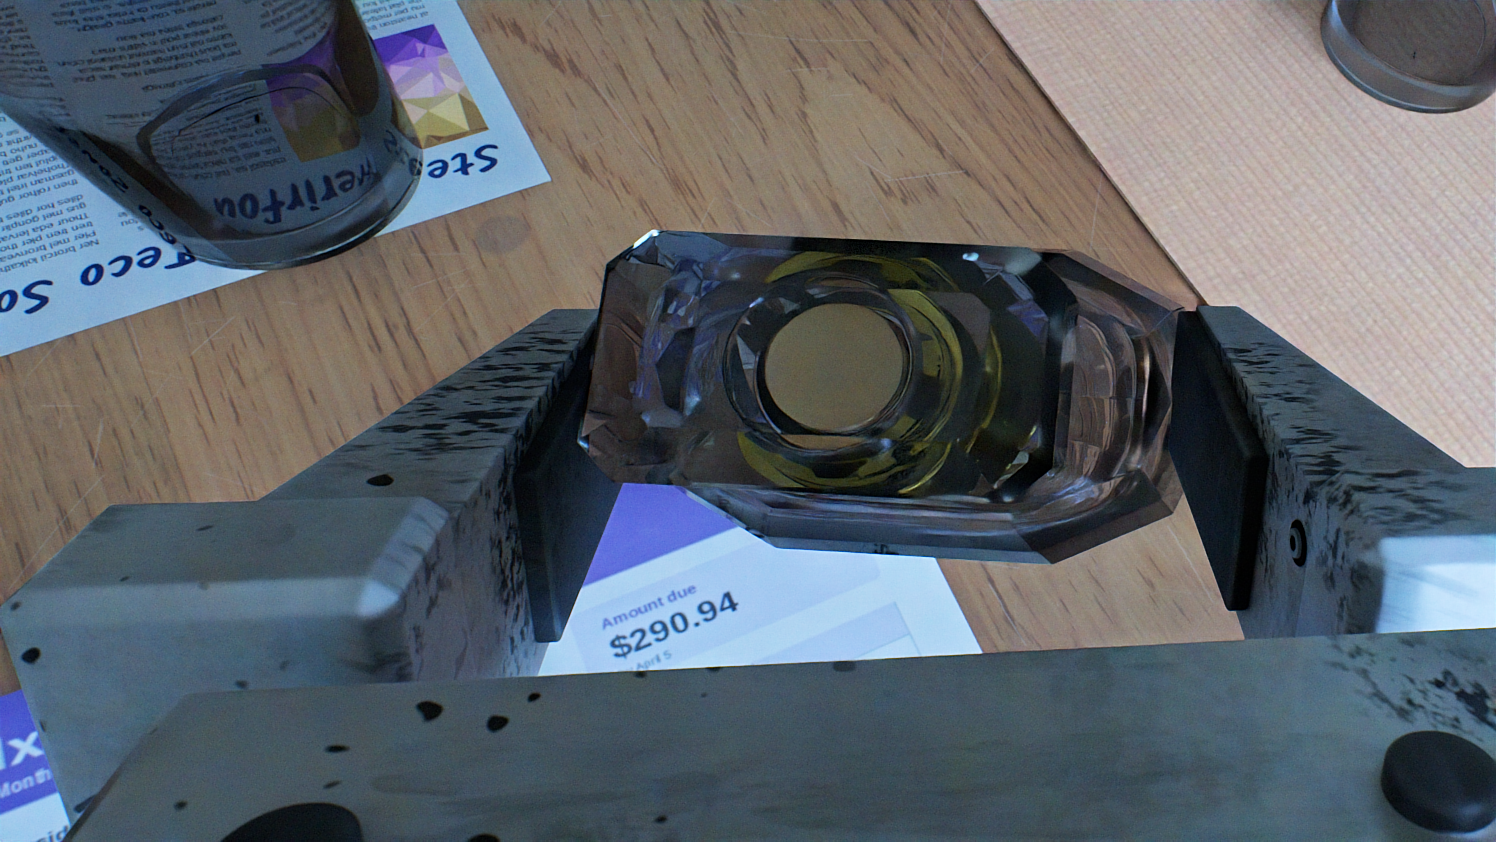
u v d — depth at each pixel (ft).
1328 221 1.386
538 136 1.279
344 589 0.245
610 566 1.072
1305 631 0.319
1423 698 0.240
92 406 1.069
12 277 1.112
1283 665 0.246
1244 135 1.428
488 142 1.264
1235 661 0.246
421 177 1.232
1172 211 1.357
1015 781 0.214
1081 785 0.214
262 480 1.062
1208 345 0.432
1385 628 0.286
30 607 0.236
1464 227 1.415
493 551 0.316
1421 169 1.448
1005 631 1.104
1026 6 1.472
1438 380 1.305
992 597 1.117
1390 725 0.232
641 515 1.098
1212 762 0.221
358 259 1.178
